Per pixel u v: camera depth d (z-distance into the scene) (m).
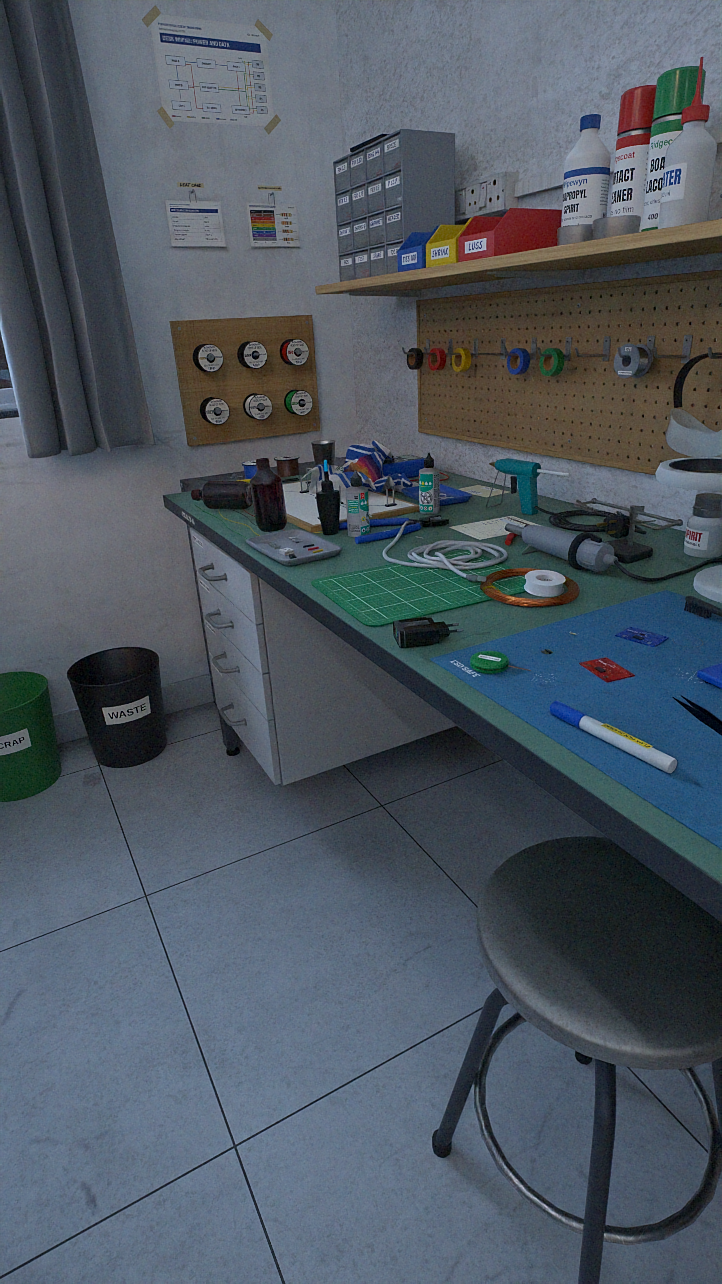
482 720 0.707
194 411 2.010
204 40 1.740
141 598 2.138
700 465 0.922
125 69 1.685
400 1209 0.981
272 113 1.865
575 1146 1.045
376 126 1.816
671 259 1.183
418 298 1.830
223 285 1.951
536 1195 0.824
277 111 1.870
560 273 1.329
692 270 1.155
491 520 1.392
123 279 1.831
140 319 1.881
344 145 1.966
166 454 2.031
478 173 1.533
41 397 1.735
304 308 2.078
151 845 1.708
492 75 1.433
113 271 1.750
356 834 1.709
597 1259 0.771
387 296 1.954
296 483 1.760
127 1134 1.091
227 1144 1.070
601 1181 0.748
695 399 1.188
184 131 1.785
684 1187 0.989
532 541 1.159
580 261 1.131
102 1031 1.255
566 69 1.276
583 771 0.615
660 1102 1.097
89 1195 1.016
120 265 1.817
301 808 1.811
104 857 1.676
